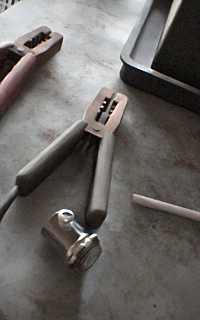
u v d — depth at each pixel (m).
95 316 0.204
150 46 0.429
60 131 0.296
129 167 0.291
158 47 0.378
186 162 0.315
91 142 0.285
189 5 0.326
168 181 0.293
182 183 0.296
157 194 0.280
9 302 0.196
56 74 0.345
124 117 0.331
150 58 0.410
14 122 0.288
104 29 0.433
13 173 0.255
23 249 0.219
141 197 0.265
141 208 0.267
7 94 0.275
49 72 0.344
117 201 0.265
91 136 0.280
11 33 0.371
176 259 0.245
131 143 0.310
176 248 0.252
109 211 0.257
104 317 0.205
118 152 0.299
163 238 0.254
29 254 0.218
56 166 0.258
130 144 0.309
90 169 0.278
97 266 0.226
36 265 0.215
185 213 0.269
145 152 0.308
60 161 0.259
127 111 0.338
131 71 0.351
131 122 0.329
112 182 0.275
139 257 0.238
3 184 0.246
